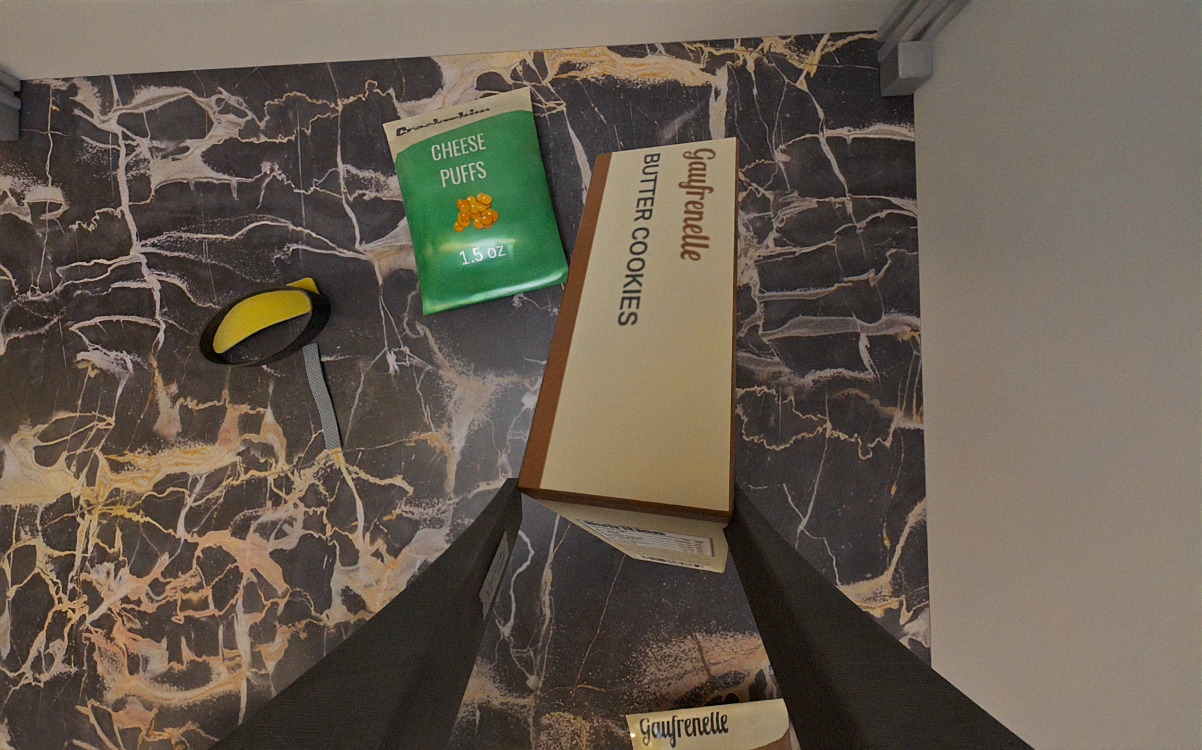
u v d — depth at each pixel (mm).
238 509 406
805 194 382
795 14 362
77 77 421
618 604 385
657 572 384
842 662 58
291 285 396
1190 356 200
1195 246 197
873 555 374
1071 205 250
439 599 71
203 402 409
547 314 393
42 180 422
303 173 407
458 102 400
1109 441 233
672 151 162
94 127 420
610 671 385
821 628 64
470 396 395
